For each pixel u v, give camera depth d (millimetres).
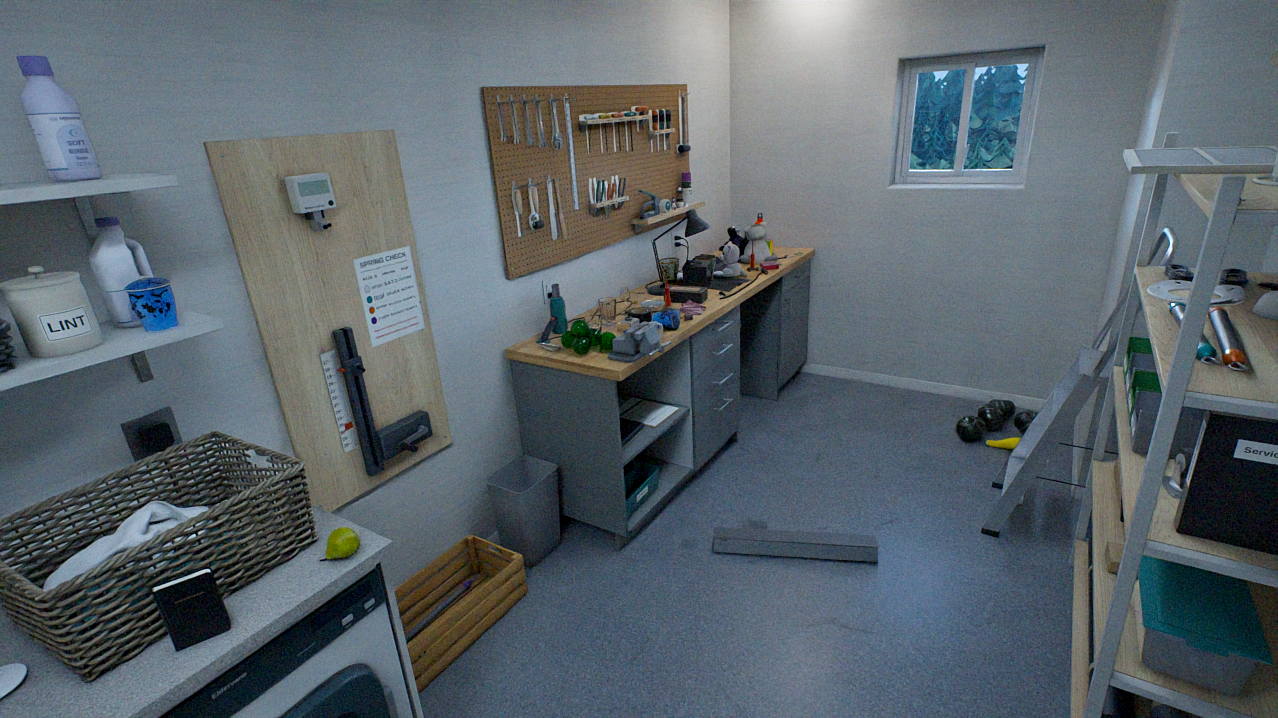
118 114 1587
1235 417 1337
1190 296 1247
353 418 2228
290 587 1434
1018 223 3638
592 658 2337
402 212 2271
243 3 1779
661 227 3795
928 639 2331
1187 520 1444
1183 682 1544
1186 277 1956
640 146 3448
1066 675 2163
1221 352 1448
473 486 2797
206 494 1692
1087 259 3524
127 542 1325
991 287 3818
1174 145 2037
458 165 2472
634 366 2582
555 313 2914
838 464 3459
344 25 2022
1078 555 2493
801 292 4267
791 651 2314
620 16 3175
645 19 3354
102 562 1202
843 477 3339
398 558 2511
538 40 2731
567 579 2737
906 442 3634
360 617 1566
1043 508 3005
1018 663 2216
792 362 4326
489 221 2647
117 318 1538
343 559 1513
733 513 3103
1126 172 3315
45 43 1464
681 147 3749
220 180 1775
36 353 1371
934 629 2372
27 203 1476
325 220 2039
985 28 3427
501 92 2571
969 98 3686
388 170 2200
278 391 1996
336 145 2034
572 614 2546
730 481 3366
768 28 4006
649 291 3486
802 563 2744
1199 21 2326
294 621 1425
